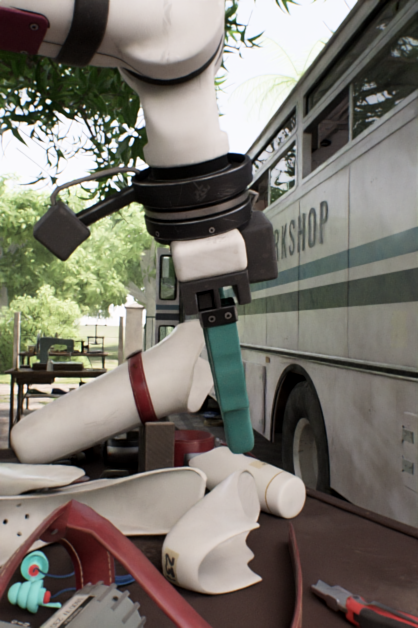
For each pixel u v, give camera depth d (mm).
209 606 606
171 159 302
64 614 434
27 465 827
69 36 259
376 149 2282
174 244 313
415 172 1976
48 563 708
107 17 257
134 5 261
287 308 3433
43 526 376
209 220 309
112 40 267
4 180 20043
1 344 13910
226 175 301
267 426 3824
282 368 3508
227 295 5311
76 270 19428
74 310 14232
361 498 2349
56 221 312
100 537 401
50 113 4673
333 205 2729
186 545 630
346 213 2562
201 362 1107
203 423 6907
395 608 565
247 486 830
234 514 679
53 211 312
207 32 273
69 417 942
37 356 5243
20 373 5033
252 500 843
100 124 7018
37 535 366
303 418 3270
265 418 3880
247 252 335
